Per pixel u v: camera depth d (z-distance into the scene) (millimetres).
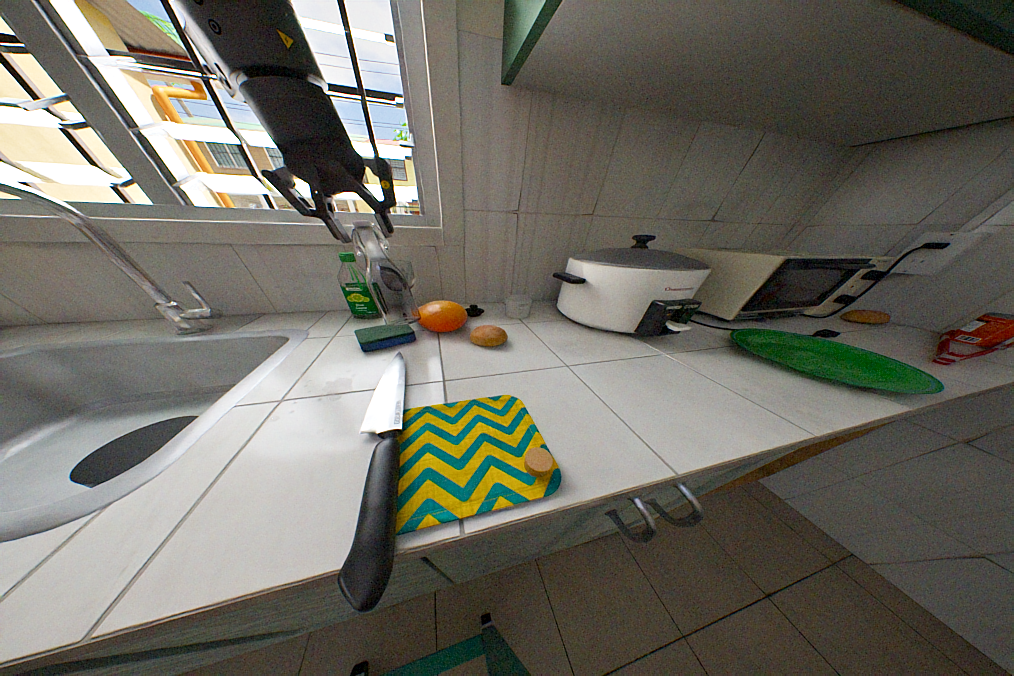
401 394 283
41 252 395
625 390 318
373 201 281
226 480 194
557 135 454
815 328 554
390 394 284
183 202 429
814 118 472
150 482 191
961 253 509
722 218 668
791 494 840
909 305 584
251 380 313
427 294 611
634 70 347
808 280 591
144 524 164
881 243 608
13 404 361
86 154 412
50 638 119
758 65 329
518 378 337
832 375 340
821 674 522
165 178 404
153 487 187
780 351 433
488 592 625
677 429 257
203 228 416
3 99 289
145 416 421
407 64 381
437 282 595
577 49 310
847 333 530
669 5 246
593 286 436
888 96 392
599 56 321
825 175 653
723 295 556
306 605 310
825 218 688
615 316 441
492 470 205
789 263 450
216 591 136
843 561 705
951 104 410
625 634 566
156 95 1815
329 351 393
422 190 505
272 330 459
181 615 128
